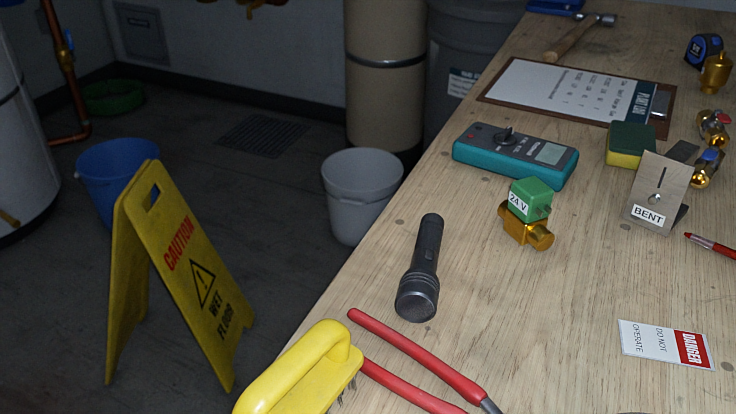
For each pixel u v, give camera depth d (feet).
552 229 2.437
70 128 9.282
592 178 2.752
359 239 6.804
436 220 2.335
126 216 4.487
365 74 7.233
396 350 1.917
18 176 6.663
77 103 7.309
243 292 6.288
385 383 1.772
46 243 6.959
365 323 1.965
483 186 2.697
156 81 10.583
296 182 8.023
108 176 7.353
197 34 9.593
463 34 6.032
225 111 9.763
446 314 2.047
